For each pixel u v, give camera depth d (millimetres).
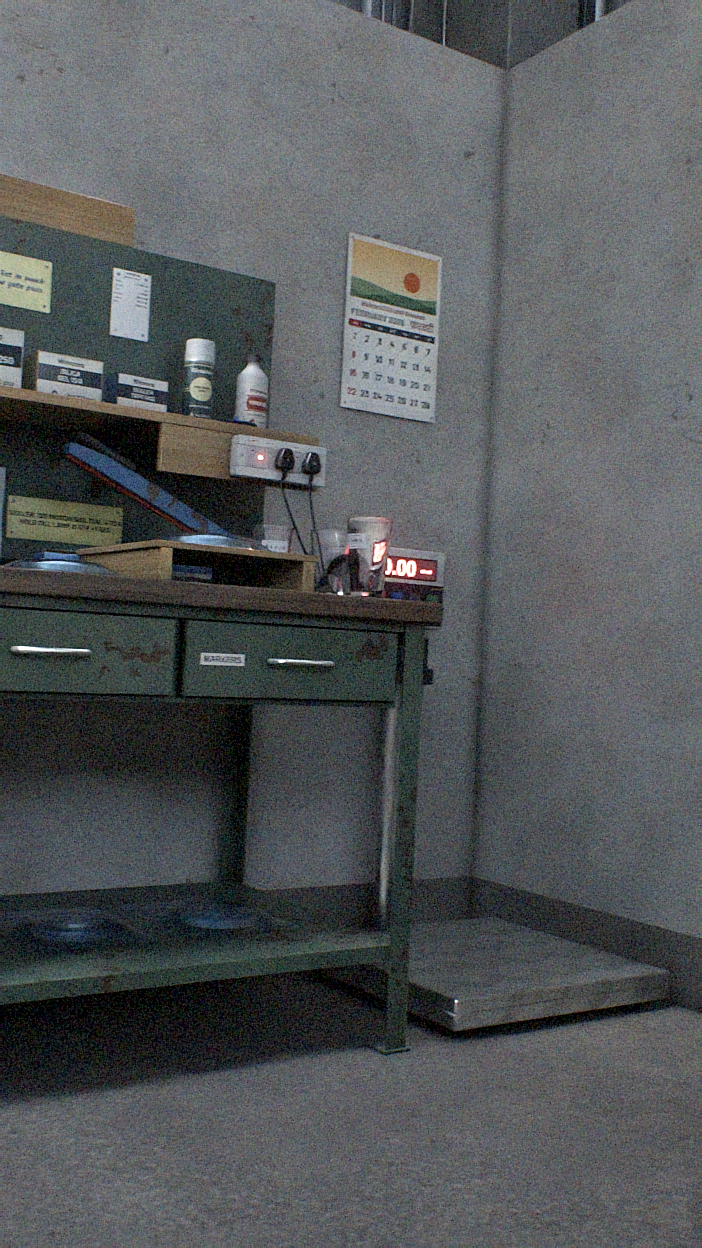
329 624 2279
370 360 3223
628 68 3093
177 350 2853
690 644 2814
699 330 2850
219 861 2928
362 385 3208
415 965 2673
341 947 2311
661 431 2927
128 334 2784
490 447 3448
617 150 3107
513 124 3453
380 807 3139
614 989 2645
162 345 2832
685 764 2804
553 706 3173
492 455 3439
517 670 3297
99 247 2750
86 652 1969
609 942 2961
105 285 2757
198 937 2335
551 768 3165
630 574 2981
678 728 2828
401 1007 2357
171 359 2845
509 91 3476
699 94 2894
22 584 1932
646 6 3055
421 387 3313
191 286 2874
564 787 3122
